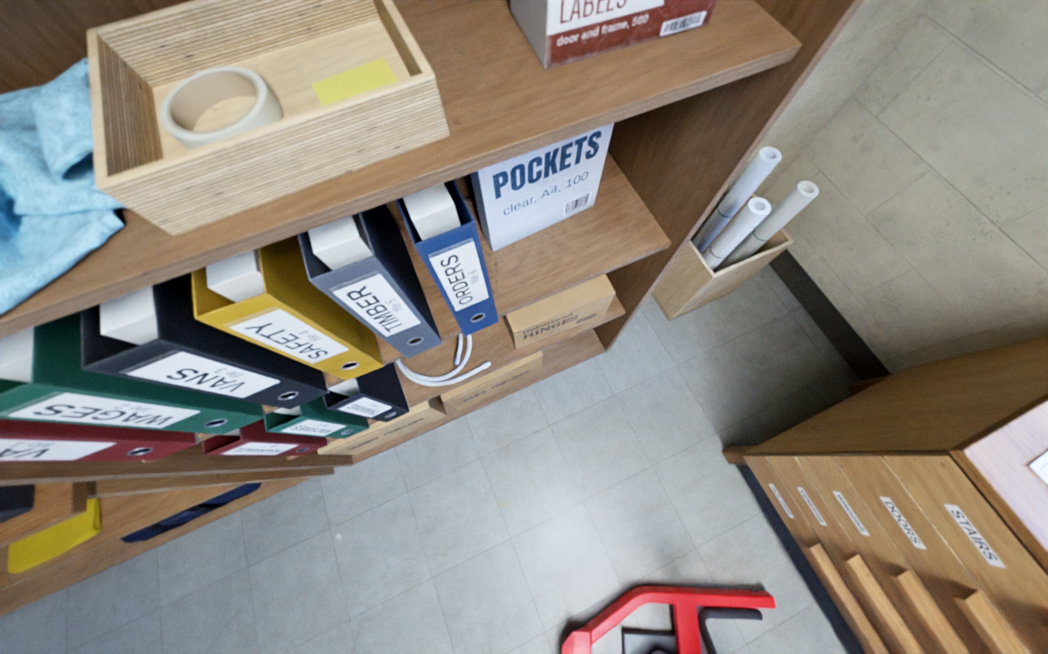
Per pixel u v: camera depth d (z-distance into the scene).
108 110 0.290
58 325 0.379
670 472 1.372
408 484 1.369
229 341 0.449
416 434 1.360
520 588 1.245
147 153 0.313
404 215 0.412
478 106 0.362
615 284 1.111
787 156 1.334
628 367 1.522
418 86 0.294
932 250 1.105
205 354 0.404
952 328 1.135
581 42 0.367
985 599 0.635
